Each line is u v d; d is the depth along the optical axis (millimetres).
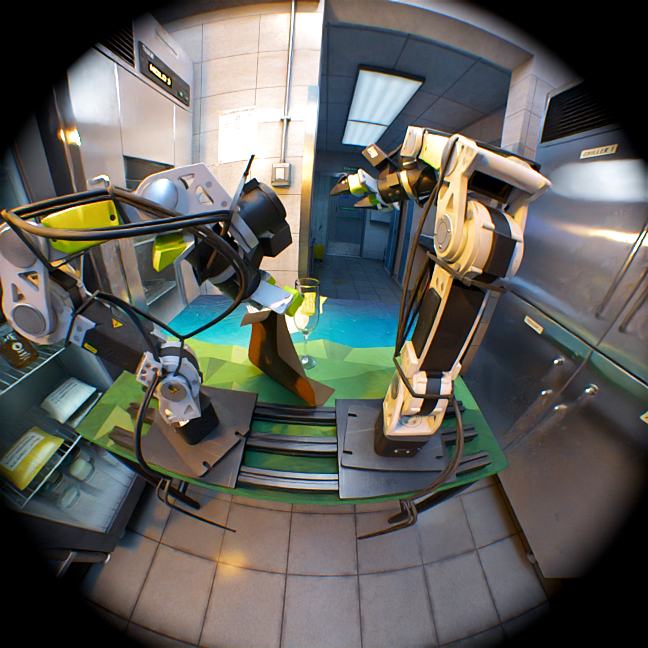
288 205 892
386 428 273
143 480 578
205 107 567
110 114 253
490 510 633
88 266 400
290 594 410
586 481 293
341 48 762
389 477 266
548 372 524
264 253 272
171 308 1097
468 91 915
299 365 331
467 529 583
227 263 210
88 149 244
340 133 2579
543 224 540
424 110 1424
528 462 544
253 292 268
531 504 452
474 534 554
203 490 745
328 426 393
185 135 577
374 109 1589
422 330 220
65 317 120
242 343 605
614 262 286
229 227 169
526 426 615
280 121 649
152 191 117
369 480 264
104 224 110
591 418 337
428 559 504
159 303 1077
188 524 577
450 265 164
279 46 425
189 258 177
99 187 316
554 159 402
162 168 660
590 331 379
